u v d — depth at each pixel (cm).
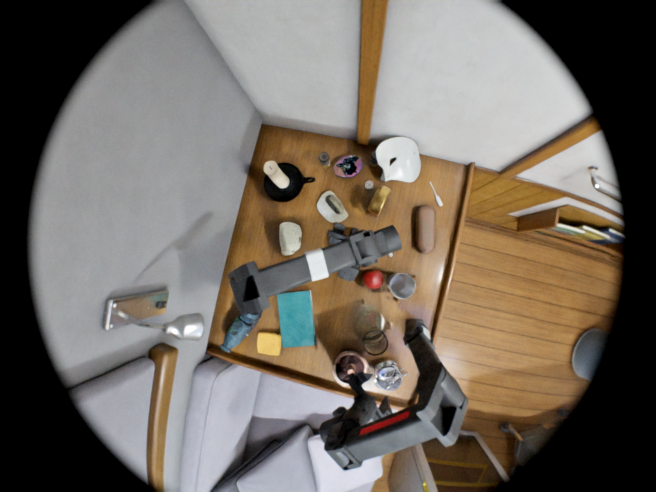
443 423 43.2
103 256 40.2
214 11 42.9
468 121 60.5
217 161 68.1
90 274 38.2
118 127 37.1
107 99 33.5
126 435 45.1
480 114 56.4
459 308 153.9
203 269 74.0
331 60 51.9
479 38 36.6
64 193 30.9
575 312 145.9
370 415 60.4
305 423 113.7
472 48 39.2
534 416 144.8
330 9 38.9
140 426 50.0
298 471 97.1
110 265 42.1
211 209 71.0
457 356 152.5
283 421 114.8
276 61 55.8
